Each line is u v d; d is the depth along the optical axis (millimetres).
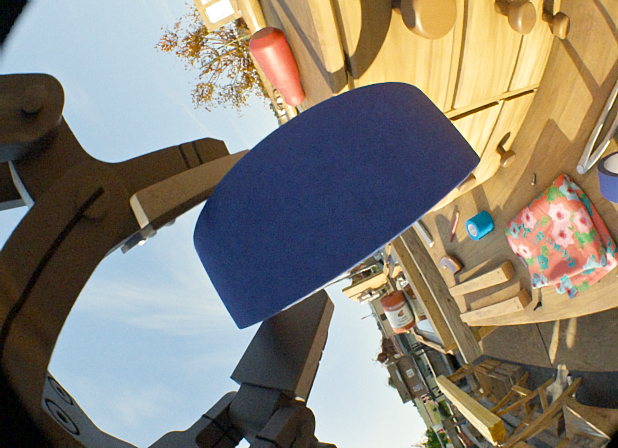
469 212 507
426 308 1086
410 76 126
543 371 981
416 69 122
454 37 108
